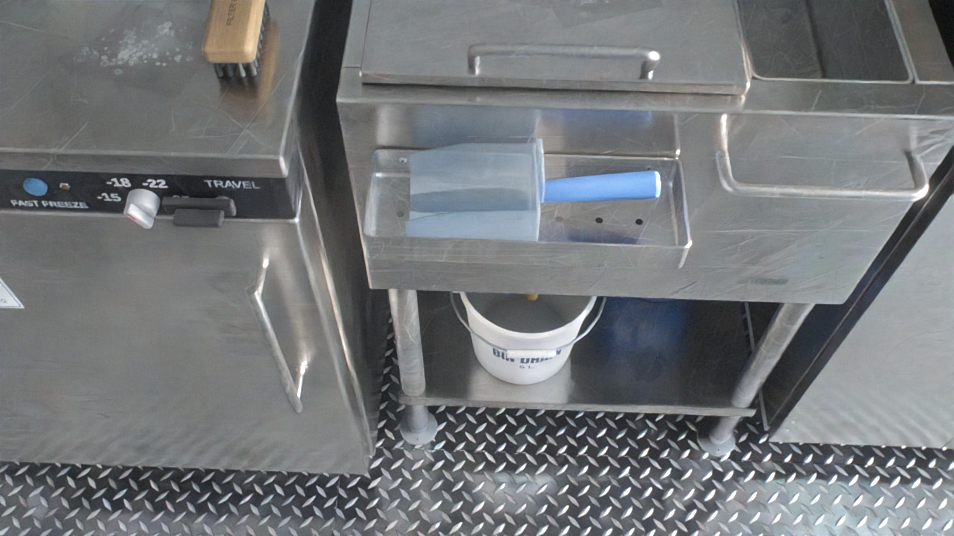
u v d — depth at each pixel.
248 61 0.766
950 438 1.423
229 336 1.015
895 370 1.233
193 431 1.260
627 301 1.514
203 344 1.034
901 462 1.534
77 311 0.979
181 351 1.051
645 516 1.479
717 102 0.829
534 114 0.835
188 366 1.084
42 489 1.498
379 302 1.462
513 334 1.245
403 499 1.492
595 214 0.882
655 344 1.468
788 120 0.830
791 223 0.964
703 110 0.825
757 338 1.531
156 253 0.875
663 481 1.512
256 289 0.853
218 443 1.295
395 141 0.875
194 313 0.973
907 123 0.827
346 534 1.459
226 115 0.763
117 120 0.759
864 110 0.825
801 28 1.121
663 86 0.826
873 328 1.138
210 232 0.841
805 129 0.839
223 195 0.791
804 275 1.049
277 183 0.774
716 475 1.519
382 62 0.833
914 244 0.983
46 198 0.804
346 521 1.471
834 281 1.058
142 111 0.765
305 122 0.842
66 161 0.749
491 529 1.465
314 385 1.117
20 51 0.805
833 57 1.047
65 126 0.755
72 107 0.767
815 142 0.854
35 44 0.810
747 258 1.024
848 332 1.154
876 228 0.966
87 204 0.810
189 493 1.496
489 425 1.568
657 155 0.878
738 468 1.526
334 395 1.140
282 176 0.756
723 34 0.857
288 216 0.814
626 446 1.547
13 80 0.785
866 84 0.844
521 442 1.550
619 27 0.861
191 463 1.369
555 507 1.486
